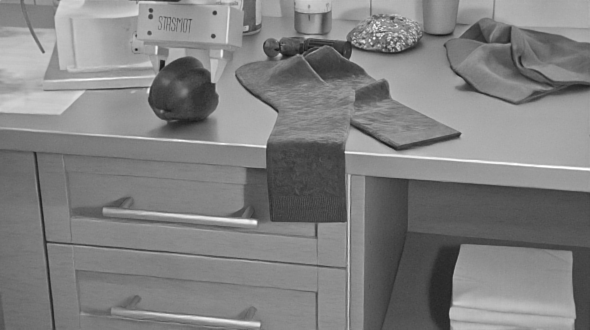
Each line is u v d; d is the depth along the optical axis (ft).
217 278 4.485
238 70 4.908
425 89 4.680
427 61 5.077
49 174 4.467
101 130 4.236
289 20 5.835
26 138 4.272
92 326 4.715
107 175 4.440
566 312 4.731
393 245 5.482
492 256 5.173
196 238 4.434
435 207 6.090
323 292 4.400
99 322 4.700
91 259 4.584
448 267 5.759
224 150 4.104
